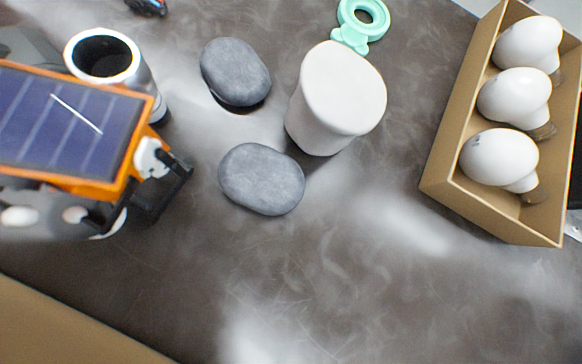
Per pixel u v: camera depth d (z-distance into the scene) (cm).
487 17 31.4
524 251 25.0
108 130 9.7
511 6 30.6
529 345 22.3
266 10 26.5
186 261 18.3
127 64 16.6
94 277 16.9
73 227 13.8
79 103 9.7
